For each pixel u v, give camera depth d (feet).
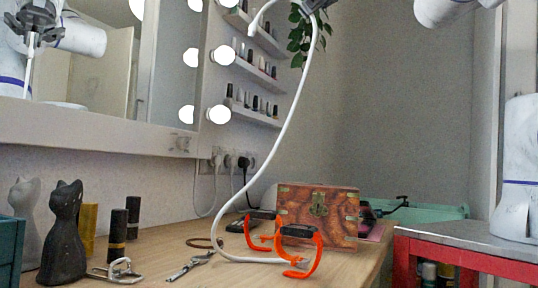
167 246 1.929
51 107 1.663
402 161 5.781
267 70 3.889
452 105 5.545
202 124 2.769
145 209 2.446
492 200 3.500
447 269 3.842
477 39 5.008
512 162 2.291
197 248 1.930
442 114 5.593
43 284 1.252
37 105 1.604
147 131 2.233
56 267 1.259
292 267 1.688
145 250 1.815
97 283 1.307
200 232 2.367
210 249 1.927
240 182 3.672
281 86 4.070
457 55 5.573
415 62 5.821
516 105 2.295
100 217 2.111
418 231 2.321
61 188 1.304
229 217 3.105
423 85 5.743
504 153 2.401
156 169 2.529
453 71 5.578
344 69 6.302
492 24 3.784
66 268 1.281
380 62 6.054
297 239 2.125
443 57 5.654
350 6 6.350
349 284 1.492
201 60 2.780
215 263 1.668
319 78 6.113
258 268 1.634
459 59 5.557
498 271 1.952
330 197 2.112
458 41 5.583
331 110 6.340
